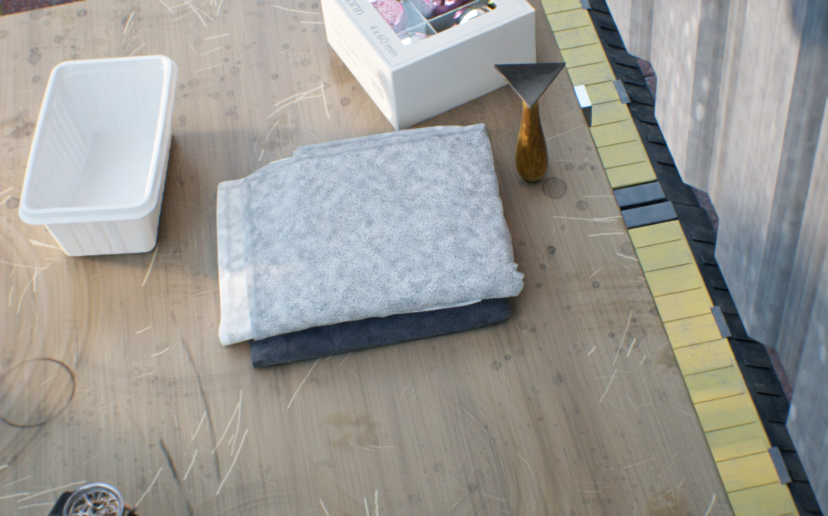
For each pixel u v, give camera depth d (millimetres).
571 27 2530
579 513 998
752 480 1914
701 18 942
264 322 1084
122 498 1036
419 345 1104
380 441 1050
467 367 1086
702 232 2237
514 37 1244
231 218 1185
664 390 1058
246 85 1311
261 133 1269
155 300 1155
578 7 2564
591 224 1168
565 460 1026
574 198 1188
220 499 1029
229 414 1077
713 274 2173
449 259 1095
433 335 1104
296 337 1100
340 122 1270
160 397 1092
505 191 1200
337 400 1077
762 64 832
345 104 1284
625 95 2409
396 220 1127
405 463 1036
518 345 1096
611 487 1009
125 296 1160
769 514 1879
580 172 1207
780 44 794
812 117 795
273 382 1092
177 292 1158
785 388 2060
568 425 1045
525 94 1105
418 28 1283
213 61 1337
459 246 1103
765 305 939
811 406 864
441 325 1100
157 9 1393
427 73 1222
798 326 906
